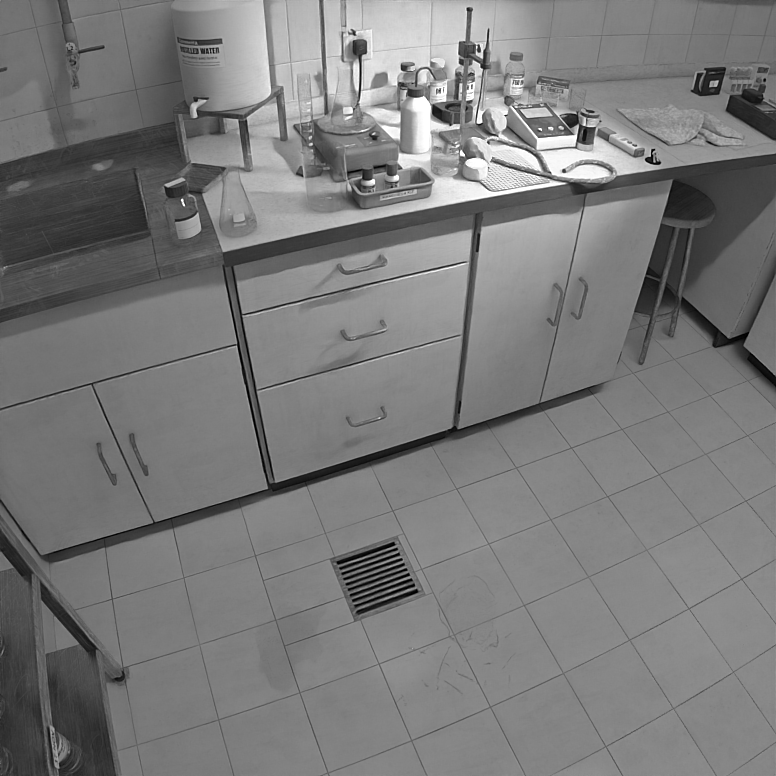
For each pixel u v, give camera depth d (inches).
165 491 65.05
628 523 71.60
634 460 78.19
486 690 58.25
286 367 60.28
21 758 33.52
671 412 84.00
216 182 56.48
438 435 80.03
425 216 53.61
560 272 66.06
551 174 57.15
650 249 69.20
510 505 73.62
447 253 58.56
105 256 48.47
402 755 53.91
